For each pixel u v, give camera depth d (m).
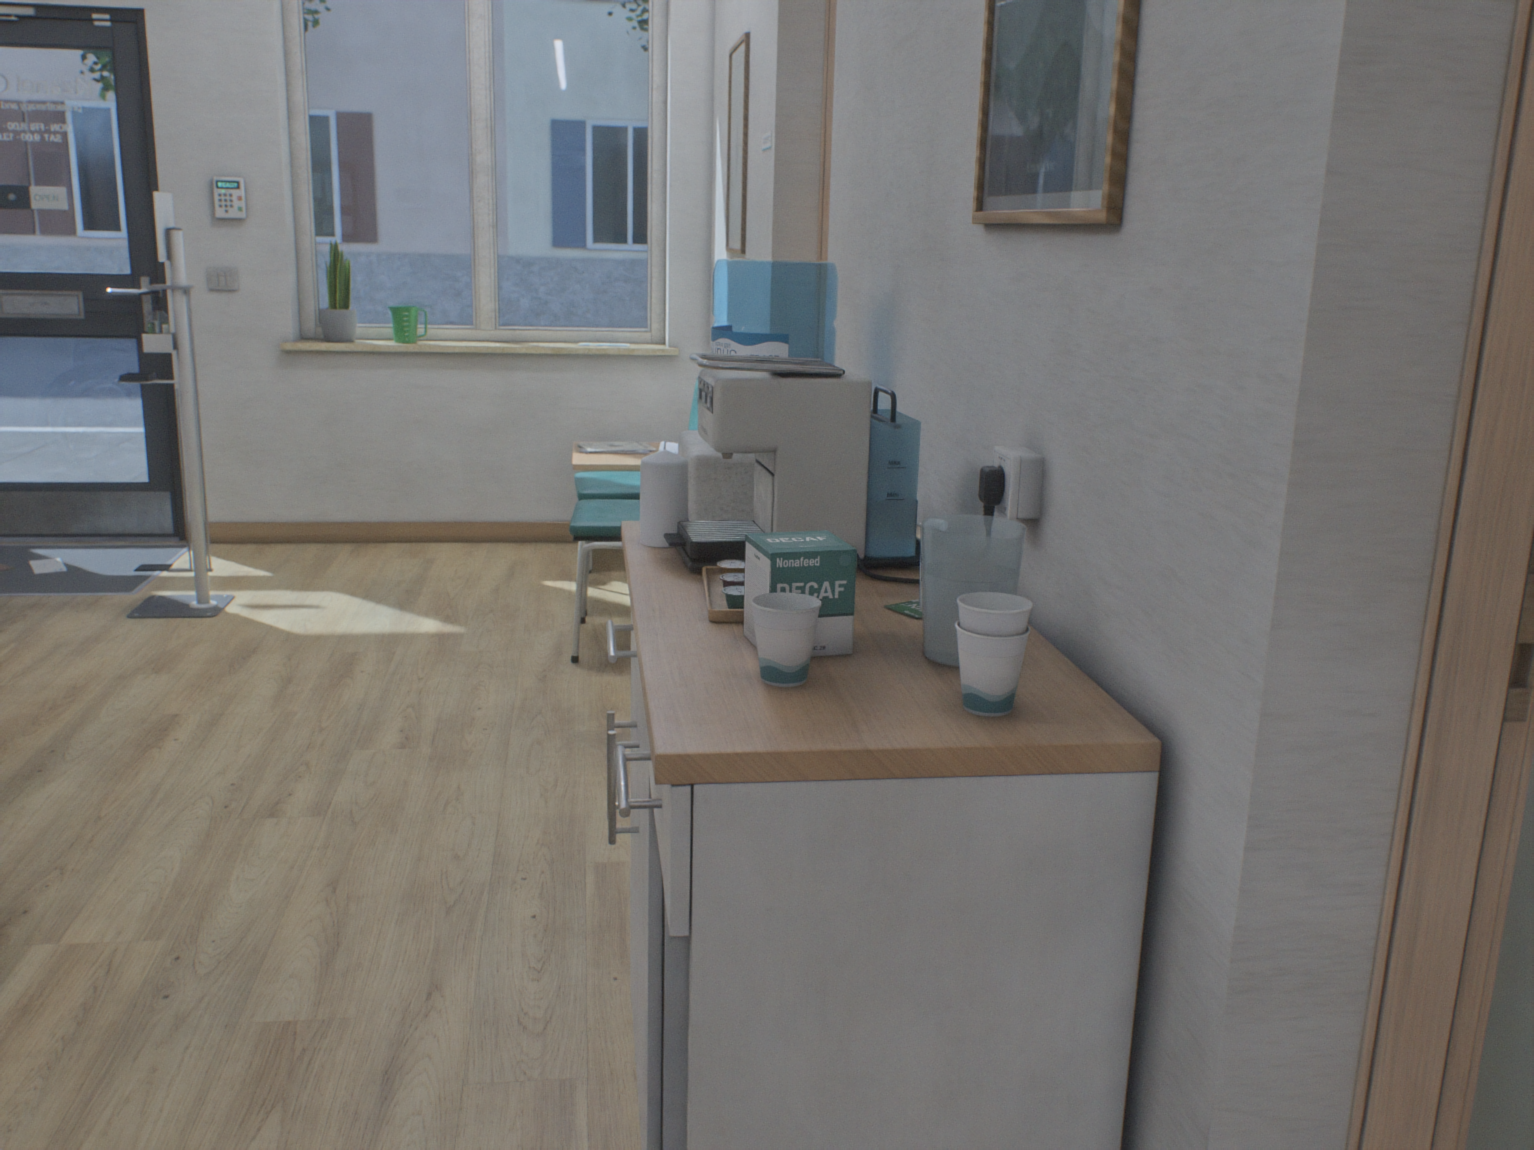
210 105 5.421
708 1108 1.321
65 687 4.025
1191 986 1.264
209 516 5.812
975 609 1.310
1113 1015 1.355
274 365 5.695
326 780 3.411
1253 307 1.138
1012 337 1.773
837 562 1.495
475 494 5.935
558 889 2.884
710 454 2.416
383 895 2.839
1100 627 1.479
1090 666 1.509
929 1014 1.327
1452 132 1.032
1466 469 1.095
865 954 1.302
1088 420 1.510
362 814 3.222
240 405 5.717
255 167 5.498
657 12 5.710
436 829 3.153
